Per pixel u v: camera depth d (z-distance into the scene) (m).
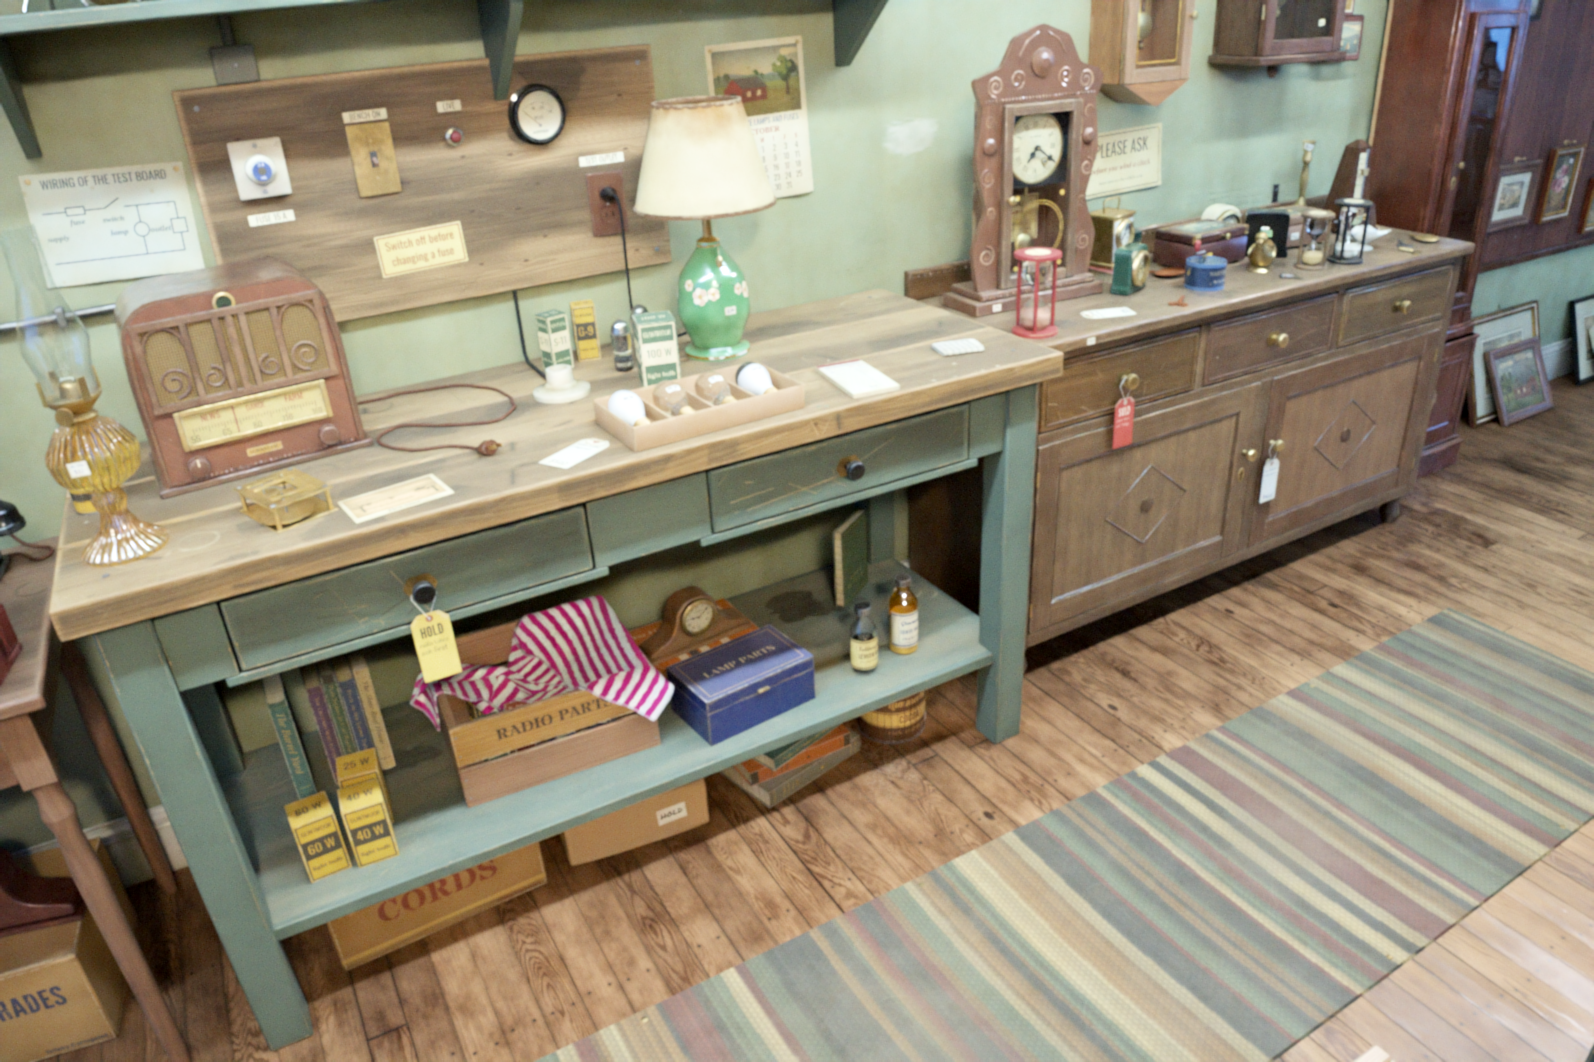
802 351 2.023
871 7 1.996
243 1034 1.731
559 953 1.865
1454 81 2.791
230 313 1.520
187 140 1.637
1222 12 2.578
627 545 1.689
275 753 2.041
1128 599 2.589
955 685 2.523
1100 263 2.534
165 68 1.603
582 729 2.050
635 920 1.927
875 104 2.235
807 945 1.852
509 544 1.586
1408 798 2.088
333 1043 1.712
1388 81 2.933
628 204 2.033
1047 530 2.349
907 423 1.874
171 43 1.595
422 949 1.884
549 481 1.541
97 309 1.662
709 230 1.935
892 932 1.868
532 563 1.616
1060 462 2.291
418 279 1.894
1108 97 2.531
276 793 1.934
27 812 1.909
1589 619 2.618
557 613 2.133
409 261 1.874
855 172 2.272
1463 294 3.147
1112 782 2.185
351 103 1.734
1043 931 1.851
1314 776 2.163
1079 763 2.250
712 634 2.299
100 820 1.983
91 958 1.702
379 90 1.747
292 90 1.684
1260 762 2.212
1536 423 3.743
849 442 1.827
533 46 1.861
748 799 2.204
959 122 2.353
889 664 2.215
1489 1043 1.597
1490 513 3.150
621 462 1.589
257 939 1.609
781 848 2.073
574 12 1.873
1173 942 1.812
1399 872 1.917
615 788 1.910
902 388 1.814
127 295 1.551
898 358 1.958
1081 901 1.907
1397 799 2.087
